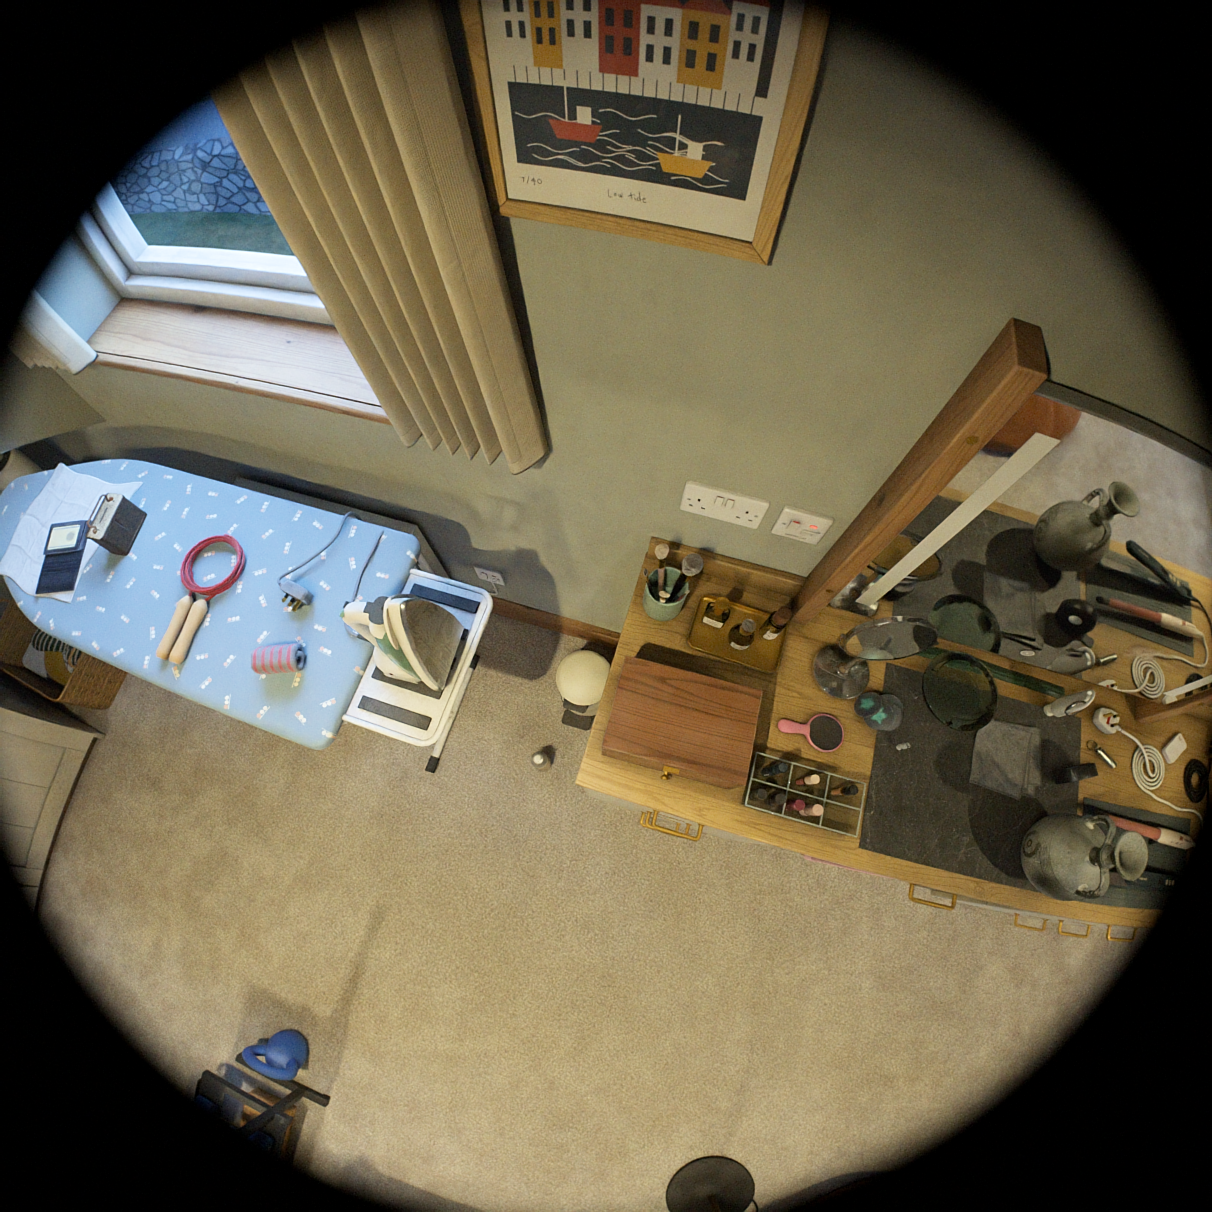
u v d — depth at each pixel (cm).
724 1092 143.8
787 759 105.9
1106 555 67.7
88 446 172.5
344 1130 138.5
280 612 102.9
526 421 85.4
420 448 111.9
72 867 164.3
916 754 105.7
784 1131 138.8
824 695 110.4
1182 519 56.5
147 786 175.7
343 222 53.4
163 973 153.5
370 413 101.3
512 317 68.2
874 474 79.5
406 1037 149.6
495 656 192.6
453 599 105.1
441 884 166.0
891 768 104.8
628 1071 146.5
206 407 121.9
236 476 156.6
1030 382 49.2
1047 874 86.3
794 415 74.2
